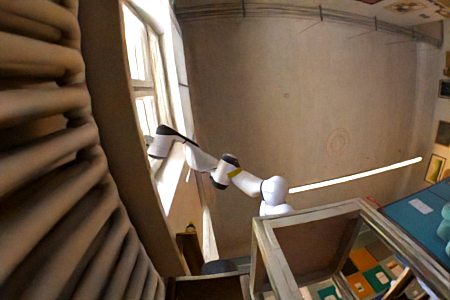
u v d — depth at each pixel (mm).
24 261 120
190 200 1777
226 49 2802
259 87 3080
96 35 329
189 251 1057
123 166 451
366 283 2739
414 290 2156
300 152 3605
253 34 2743
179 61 1706
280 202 822
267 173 3694
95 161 248
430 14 1608
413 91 3356
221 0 2150
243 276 710
